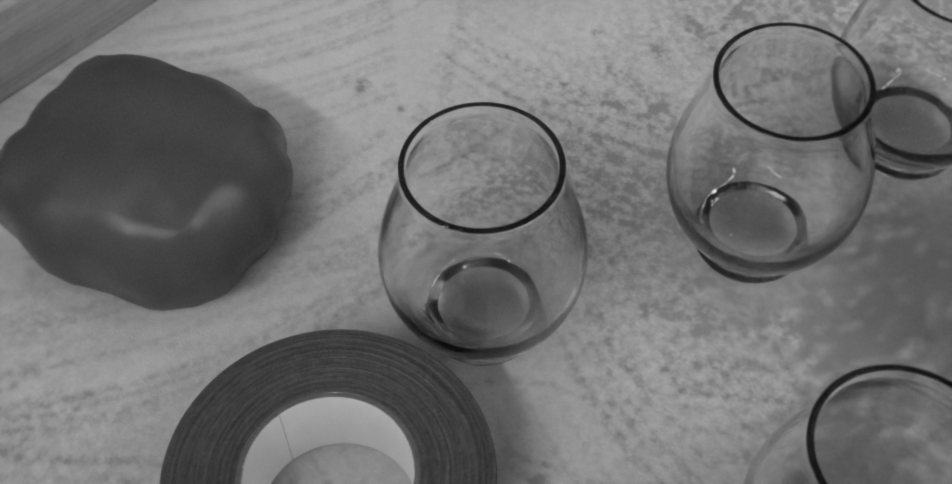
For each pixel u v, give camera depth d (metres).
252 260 0.562
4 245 0.588
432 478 0.470
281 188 0.561
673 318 0.558
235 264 0.544
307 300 0.567
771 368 0.542
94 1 0.652
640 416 0.530
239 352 0.552
